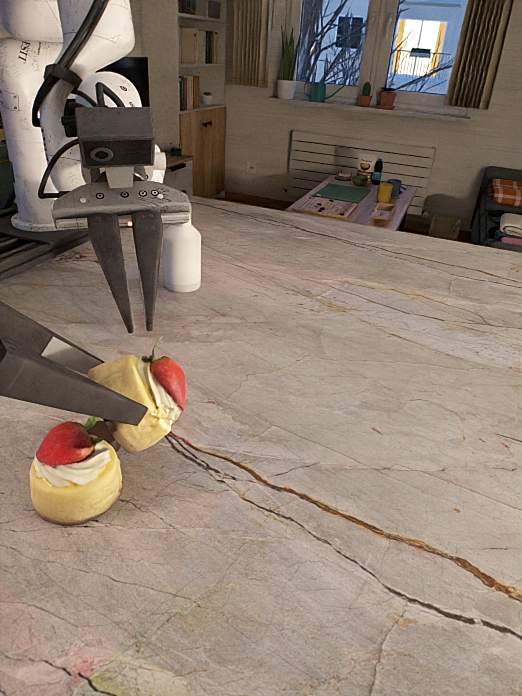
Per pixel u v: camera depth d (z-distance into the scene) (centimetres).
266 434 54.0
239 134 429.1
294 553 41.4
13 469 47.4
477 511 46.4
